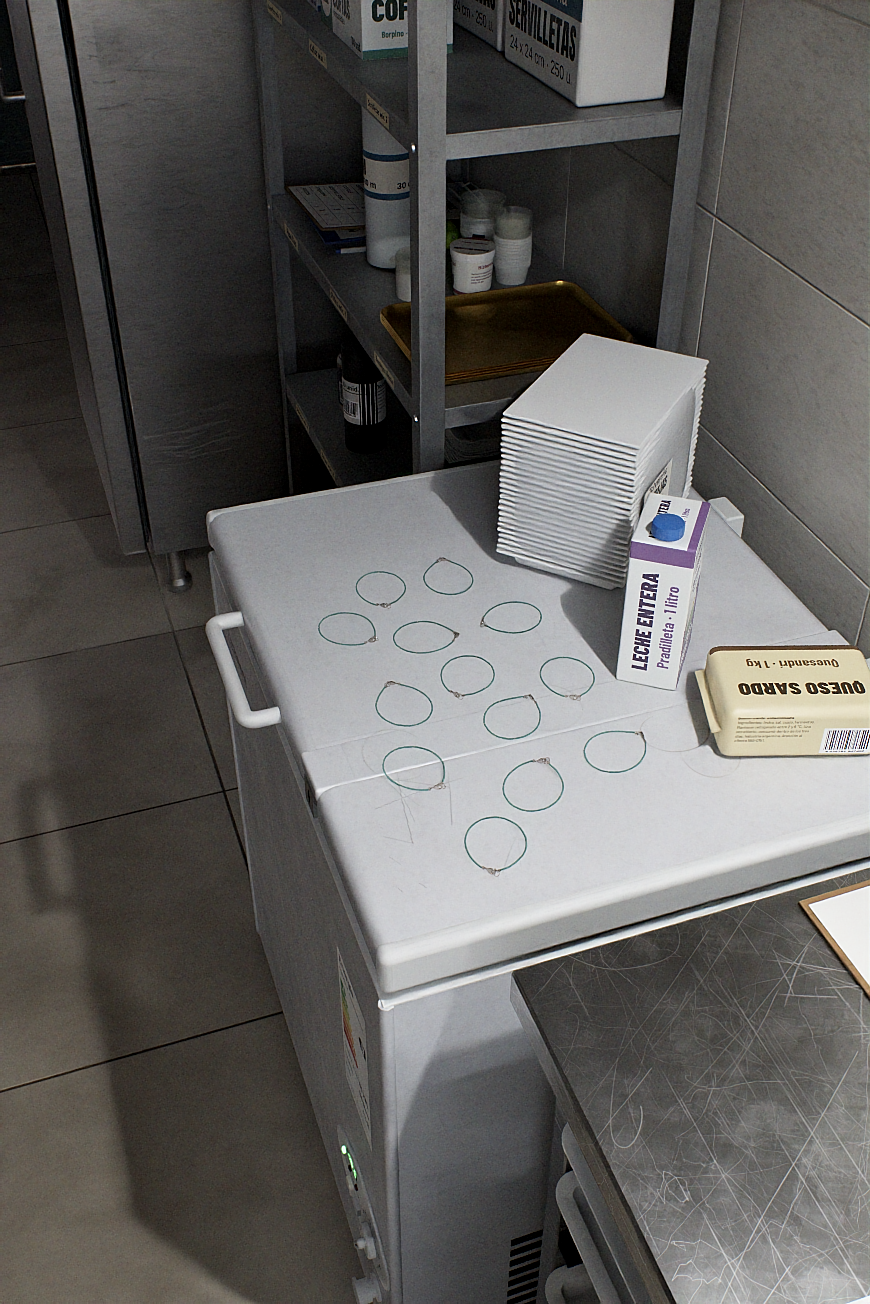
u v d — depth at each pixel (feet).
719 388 5.837
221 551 5.281
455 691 4.563
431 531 5.349
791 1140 3.125
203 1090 6.491
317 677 4.619
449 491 5.591
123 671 9.032
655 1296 2.919
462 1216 4.677
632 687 4.584
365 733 4.391
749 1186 3.033
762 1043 3.336
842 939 3.578
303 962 5.427
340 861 4.002
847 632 5.269
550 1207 4.206
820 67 4.693
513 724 4.430
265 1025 6.790
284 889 5.538
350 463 7.761
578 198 6.808
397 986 3.744
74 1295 5.700
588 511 4.812
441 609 4.935
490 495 5.568
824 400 5.091
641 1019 3.391
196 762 8.327
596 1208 3.568
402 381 6.025
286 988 6.313
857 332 4.805
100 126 7.555
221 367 8.688
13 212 15.819
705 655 4.727
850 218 4.708
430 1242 4.711
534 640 4.790
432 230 5.292
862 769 4.267
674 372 4.985
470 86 5.597
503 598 4.991
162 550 9.365
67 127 7.505
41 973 7.040
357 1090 4.654
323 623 4.863
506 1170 4.587
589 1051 3.315
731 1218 2.973
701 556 4.492
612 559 4.874
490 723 4.433
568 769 4.260
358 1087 4.614
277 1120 6.364
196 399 8.764
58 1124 6.341
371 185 6.766
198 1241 5.891
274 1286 5.735
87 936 7.237
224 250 8.229
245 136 7.861
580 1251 3.777
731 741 4.233
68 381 12.392
